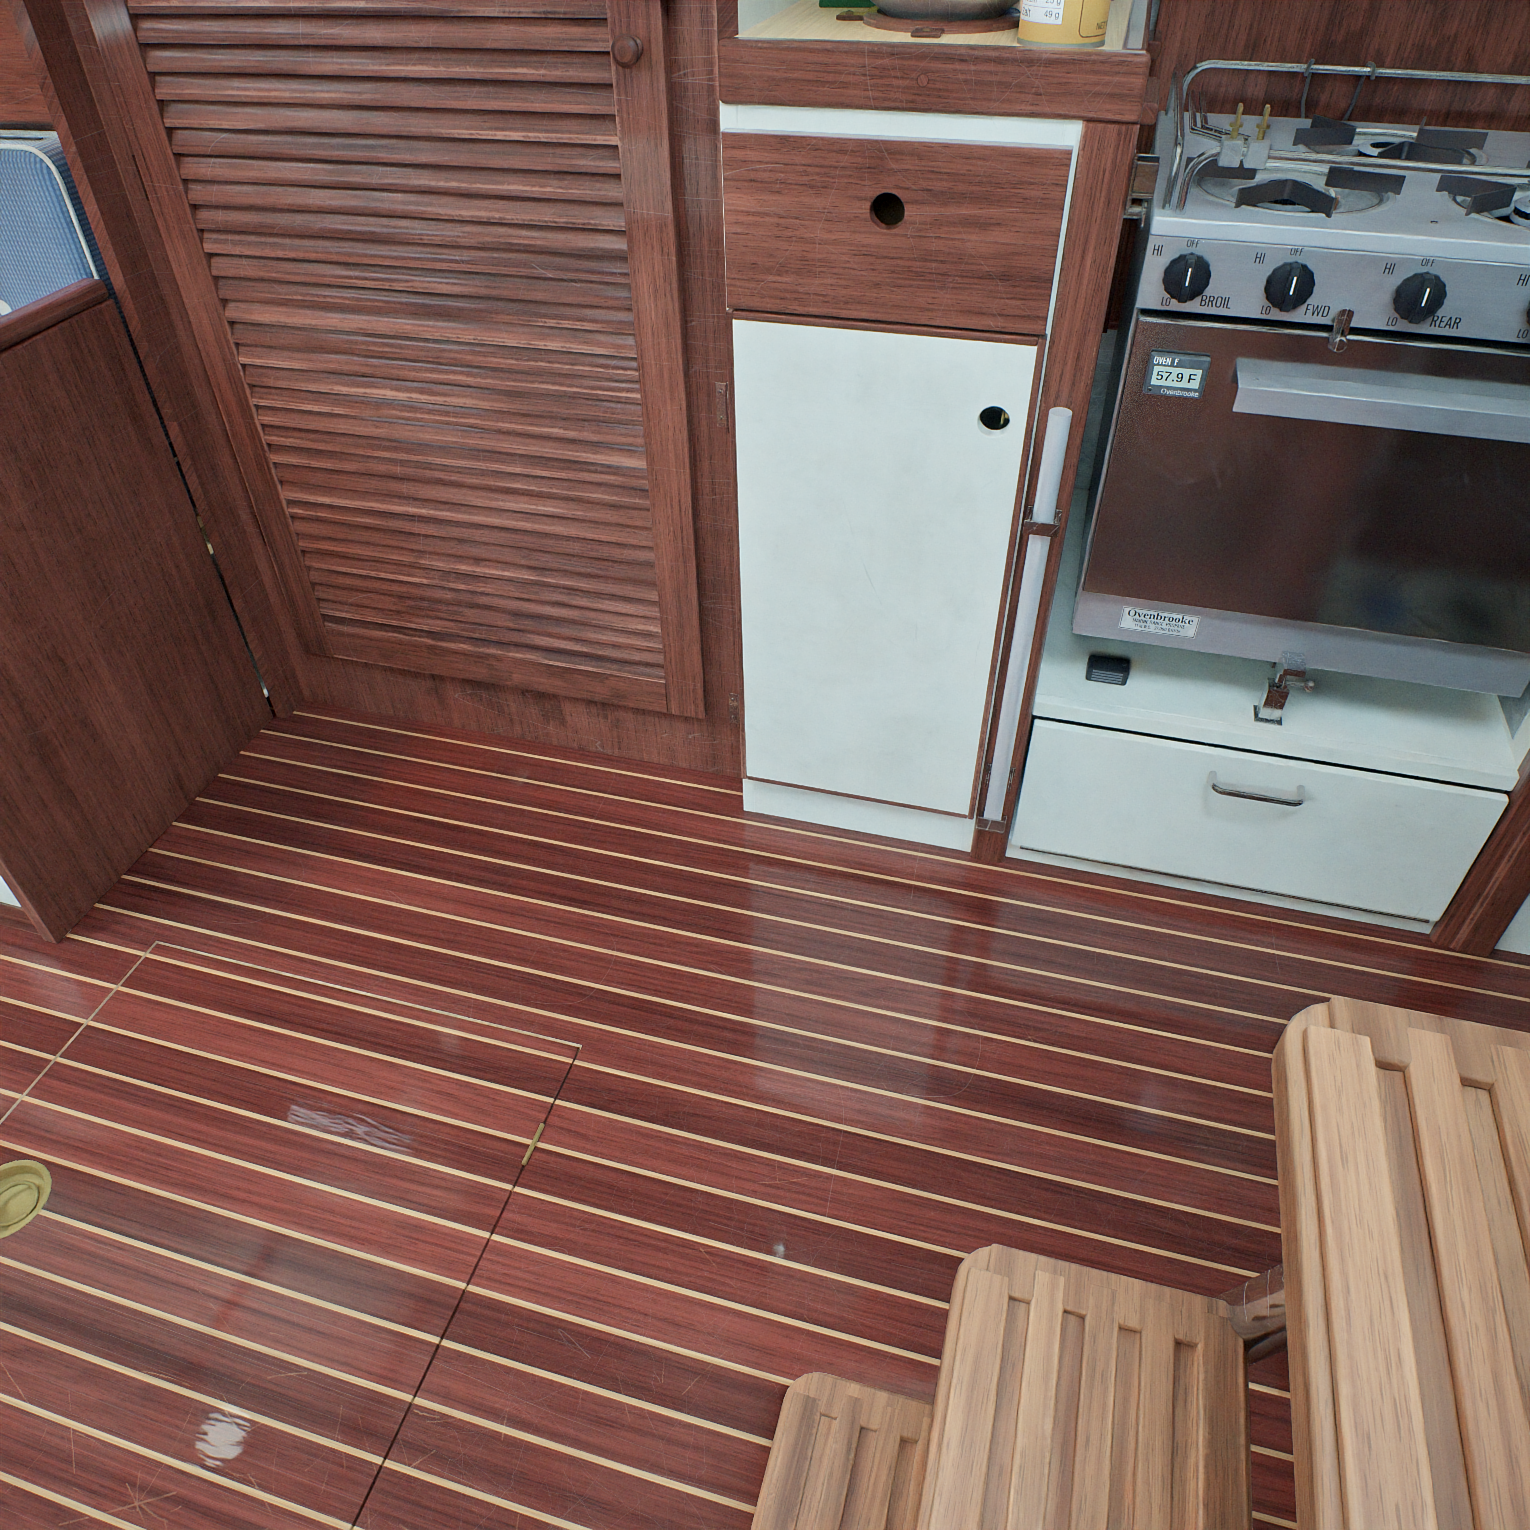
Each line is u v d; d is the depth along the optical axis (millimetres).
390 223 1230
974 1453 519
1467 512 1079
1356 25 1267
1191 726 1312
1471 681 1208
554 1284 1098
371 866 1532
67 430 1314
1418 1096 376
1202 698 1349
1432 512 1088
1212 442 1104
